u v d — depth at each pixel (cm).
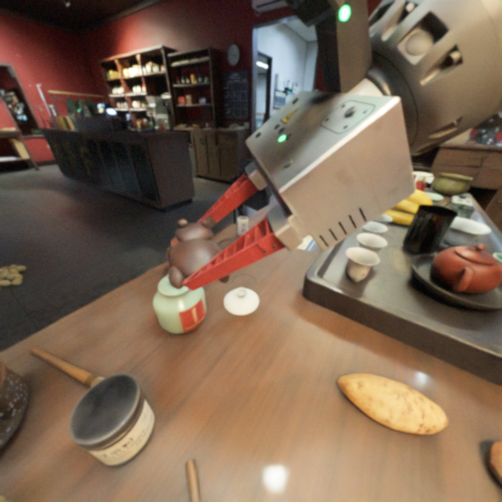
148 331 35.2
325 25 11.8
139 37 393.3
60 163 398.9
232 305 39.3
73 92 502.0
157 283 45.6
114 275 157.8
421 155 242.9
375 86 12.7
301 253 57.2
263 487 20.5
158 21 357.0
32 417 24.8
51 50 453.5
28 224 229.1
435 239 46.2
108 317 37.5
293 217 12.5
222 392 27.5
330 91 14.3
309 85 499.8
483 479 21.2
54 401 26.3
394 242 55.4
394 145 10.6
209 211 23.0
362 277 39.6
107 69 463.9
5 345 108.0
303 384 28.6
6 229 218.0
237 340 34.1
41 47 440.9
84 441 17.7
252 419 25.1
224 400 26.8
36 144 478.2
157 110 411.5
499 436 24.2
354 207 12.6
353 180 11.4
